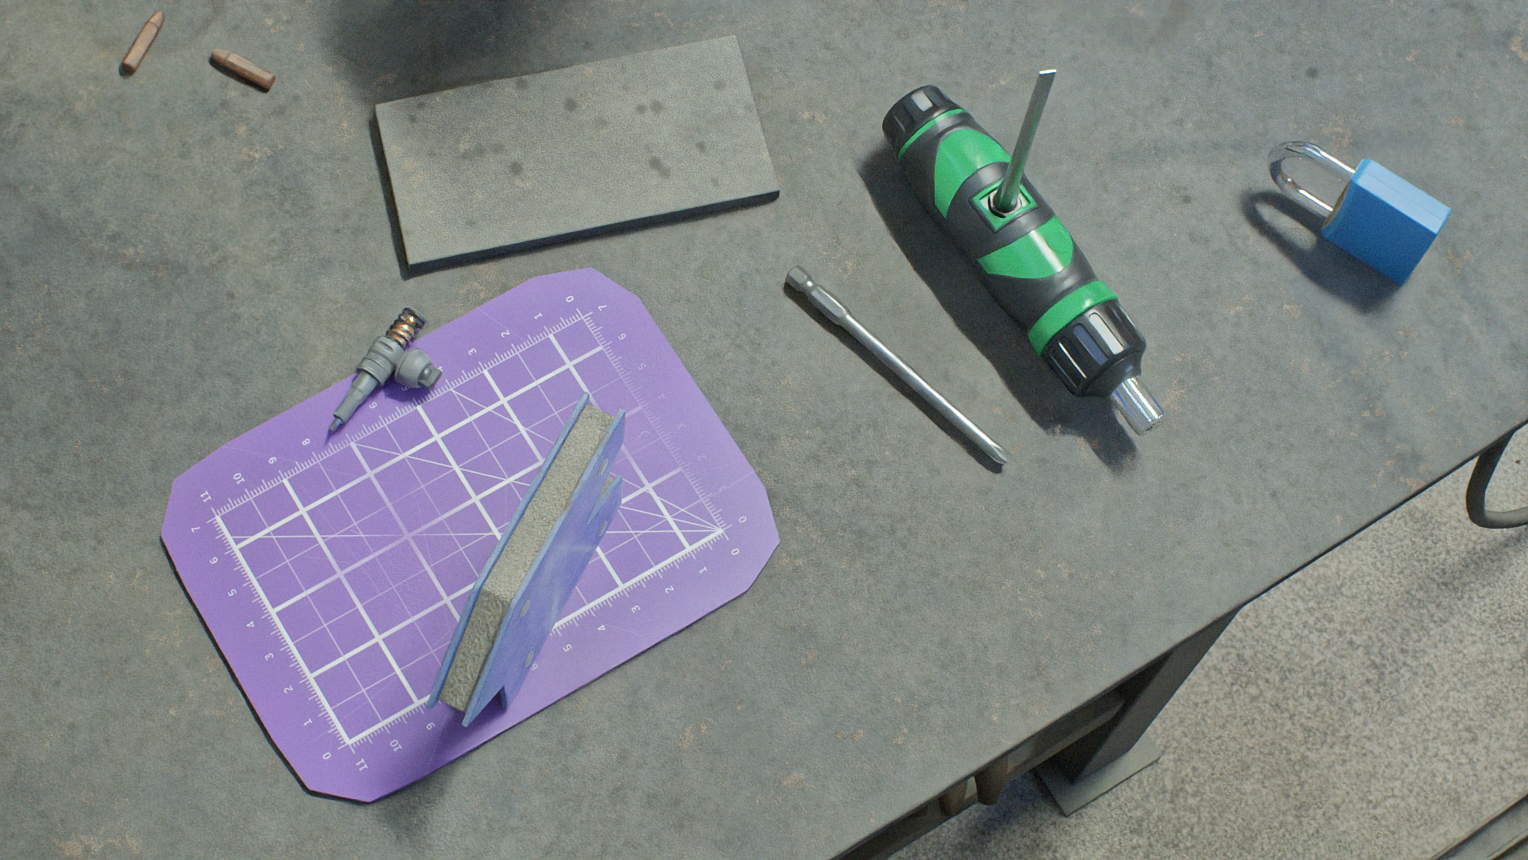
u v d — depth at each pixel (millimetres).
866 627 822
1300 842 1684
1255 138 900
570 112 879
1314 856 1681
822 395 852
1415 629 1746
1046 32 911
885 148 889
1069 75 905
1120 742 1624
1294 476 851
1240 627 1740
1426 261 885
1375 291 880
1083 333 831
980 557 834
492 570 738
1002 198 837
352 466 830
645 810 795
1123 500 844
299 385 843
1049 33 911
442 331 850
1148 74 907
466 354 847
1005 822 1678
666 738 805
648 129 878
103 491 824
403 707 800
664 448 839
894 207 880
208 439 833
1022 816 1681
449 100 878
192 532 818
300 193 869
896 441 848
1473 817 1697
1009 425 852
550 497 747
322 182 871
